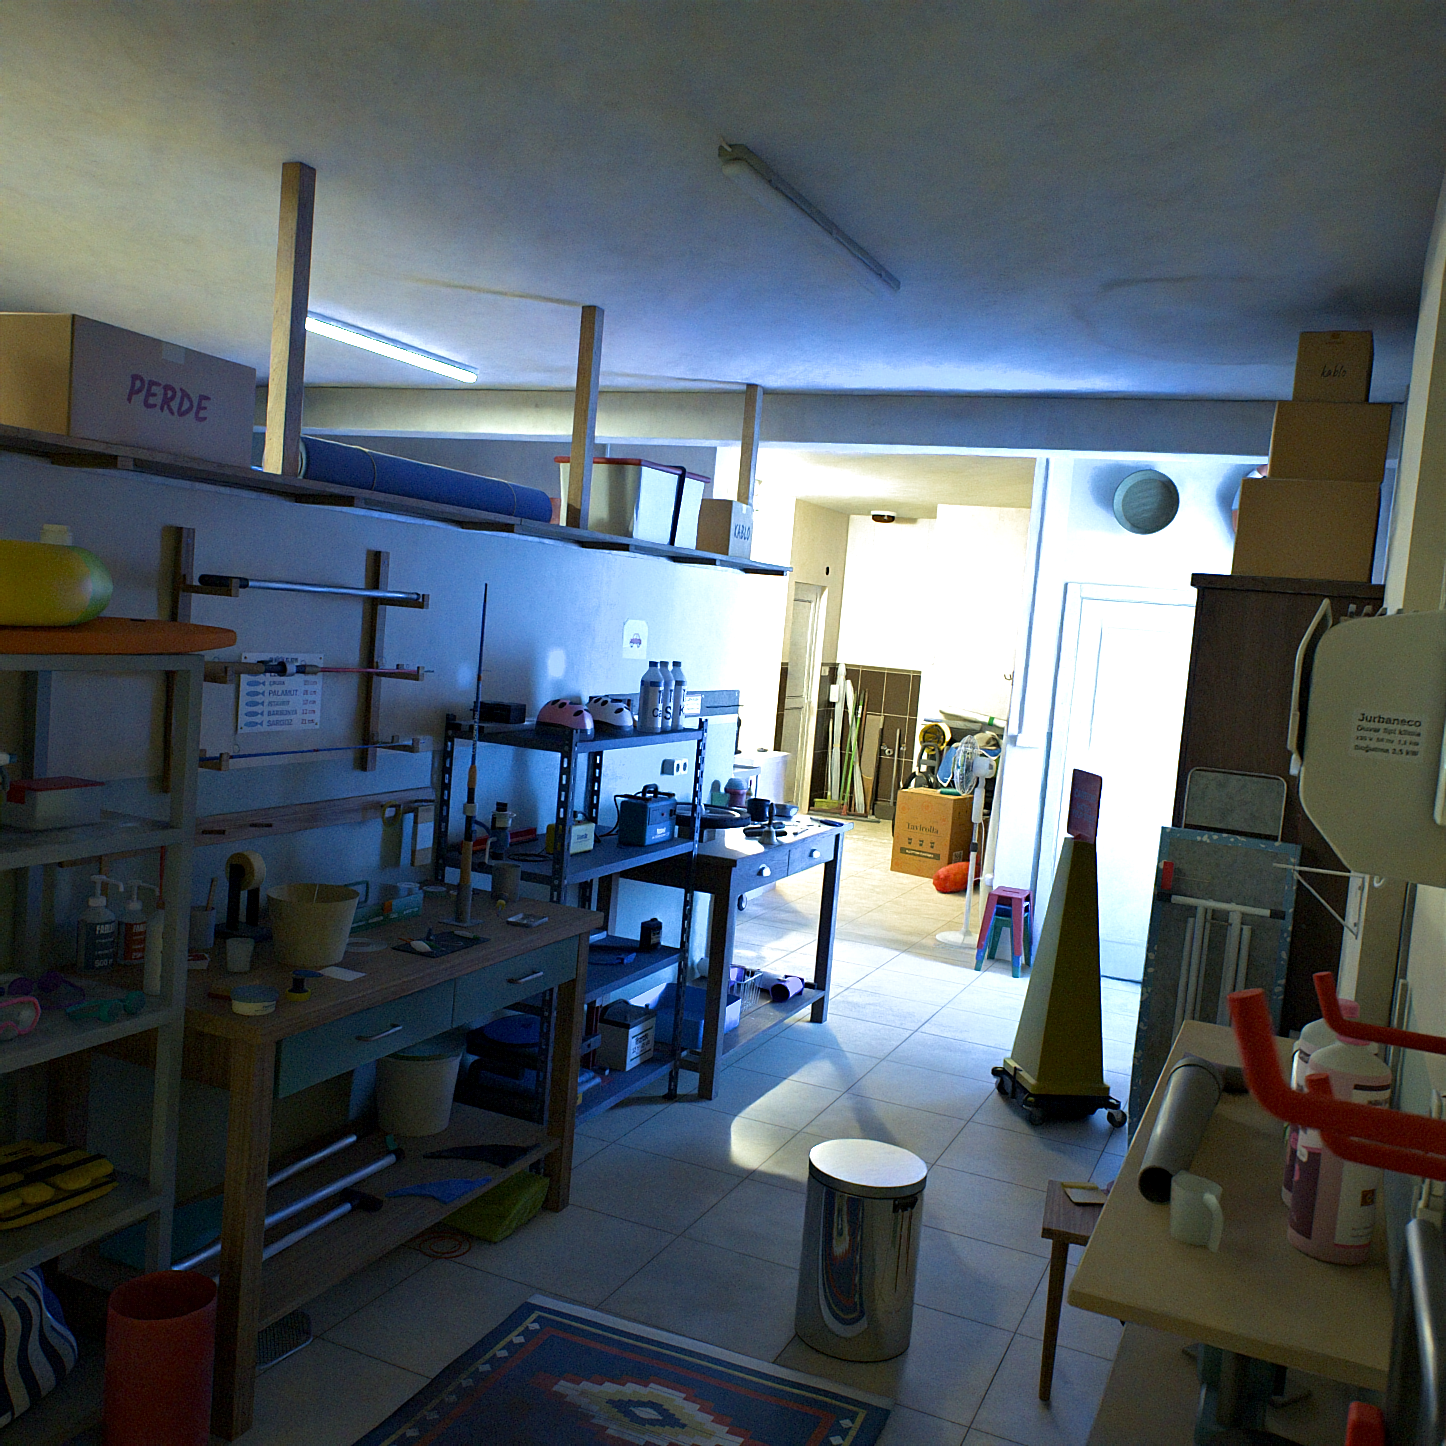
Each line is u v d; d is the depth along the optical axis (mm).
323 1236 3257
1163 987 3948
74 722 2978
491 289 4691
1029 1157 4722
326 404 7410
